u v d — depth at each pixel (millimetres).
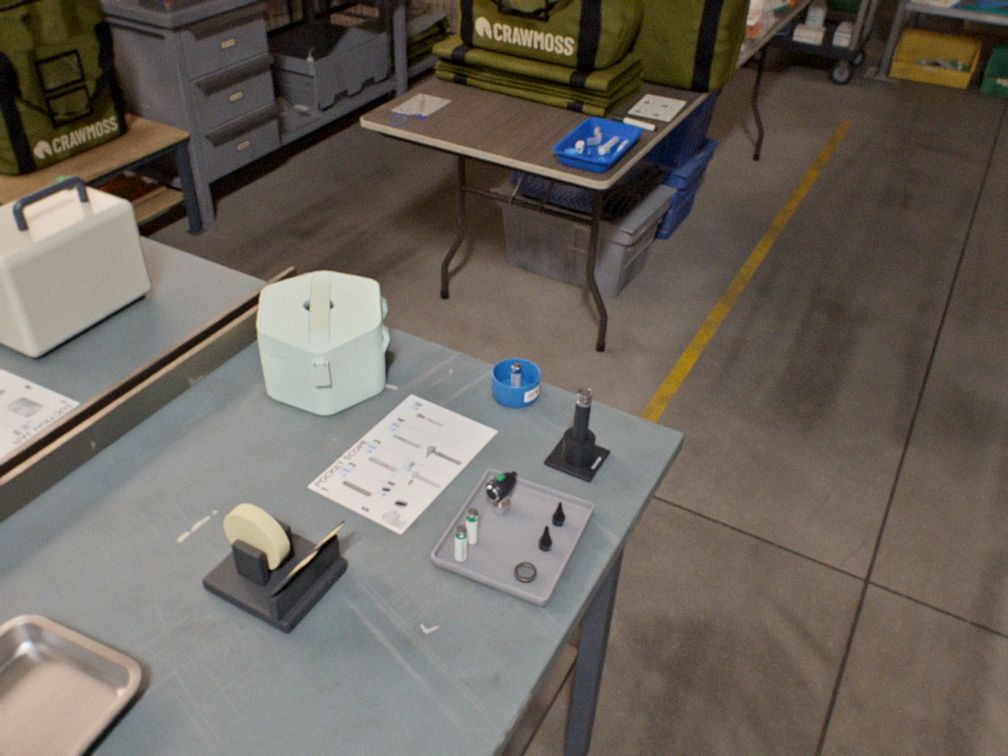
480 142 2360
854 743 1817
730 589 2121
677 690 1900
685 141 3229
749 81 4997
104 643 956
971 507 2366
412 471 1180
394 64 4539
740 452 2512
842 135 4402
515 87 2612
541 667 948
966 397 2745
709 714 1858
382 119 2467
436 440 1230
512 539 1086
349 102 4134
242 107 3422
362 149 4102
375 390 1298
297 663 943
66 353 1366
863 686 1923
